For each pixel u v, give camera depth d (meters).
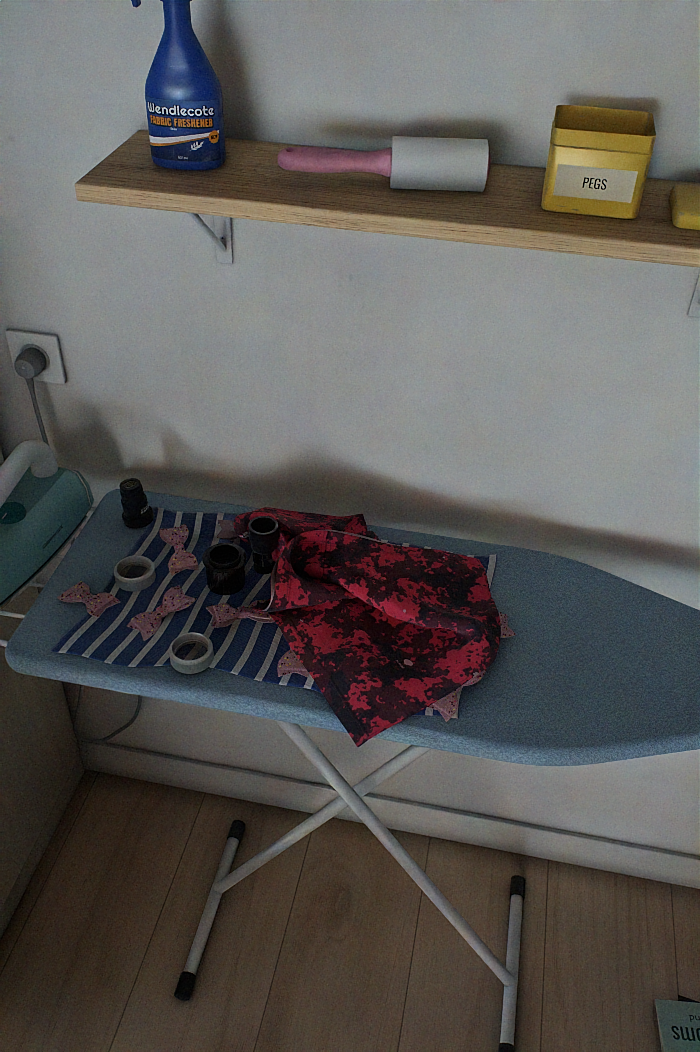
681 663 1.163
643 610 1.233
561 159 0.930
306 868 1.890
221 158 1.031
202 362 1.332
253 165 1.049
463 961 1.754
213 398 1.368
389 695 1.097
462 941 1.783
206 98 0.982
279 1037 1.643
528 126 1.045
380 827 1.468
